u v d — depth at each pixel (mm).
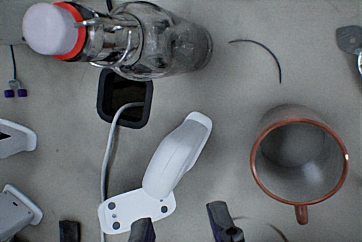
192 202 400
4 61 444
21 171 476
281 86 340
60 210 469
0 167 488
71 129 433
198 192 395
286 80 337
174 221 414
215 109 367
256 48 340
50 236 486
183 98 376
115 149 419
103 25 146
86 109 420
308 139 337
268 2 327
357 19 306
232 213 387
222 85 359
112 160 424
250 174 370
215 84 361
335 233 354
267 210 373
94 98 412
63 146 443
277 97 343
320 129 331
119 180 427
